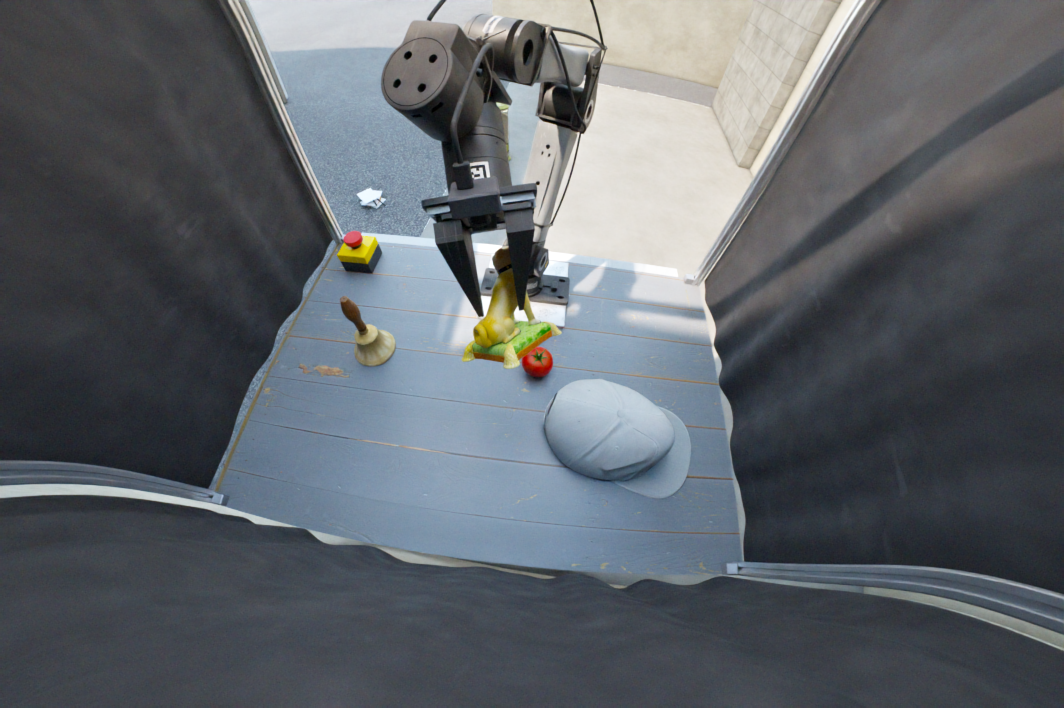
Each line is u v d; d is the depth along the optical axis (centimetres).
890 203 31.1
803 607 25.7
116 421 33.0
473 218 24.6
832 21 171.9
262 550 24.3
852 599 23.7
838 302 39.0
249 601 14.0
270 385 58.6
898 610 19.4
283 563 23.8
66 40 25.7
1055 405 17.9
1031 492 18.3
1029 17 21.2
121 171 30.1
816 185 44.3
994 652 14.4
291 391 58.4
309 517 48.0
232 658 8.2
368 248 71.0
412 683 9.4
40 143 24.8
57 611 9.7
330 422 56.2
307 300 69.2
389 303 70.2
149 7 30.2
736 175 275.2
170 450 40.7
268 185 54.9
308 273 71.8
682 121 323.7
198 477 45.8
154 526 21.9
